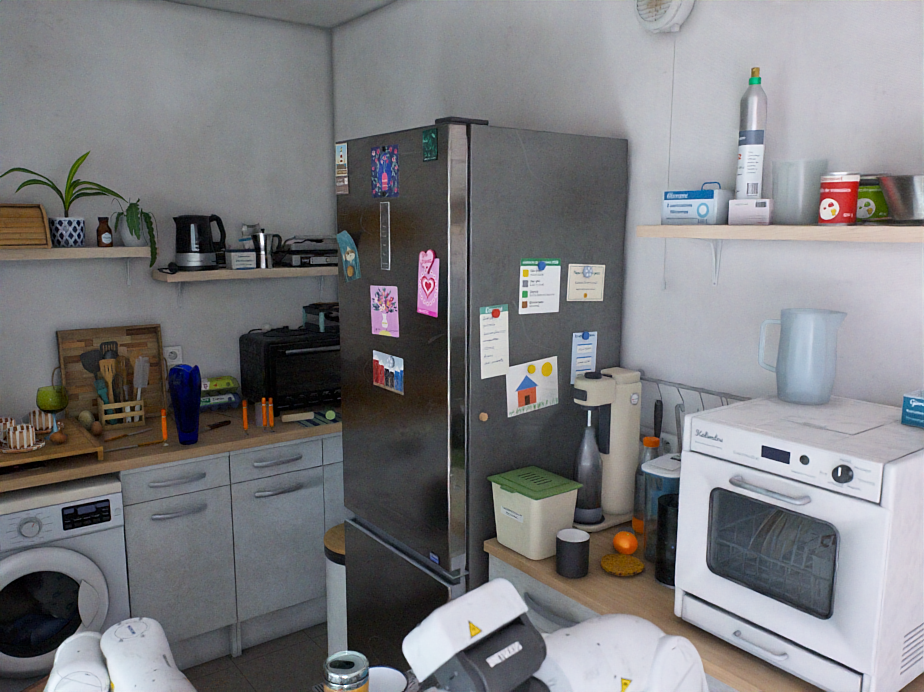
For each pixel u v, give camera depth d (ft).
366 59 11.108
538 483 6.432
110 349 10.283
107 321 10.489
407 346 6.849
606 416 7.028
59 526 8.465
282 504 10.207
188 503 9.434
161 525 9.270
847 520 4.288
